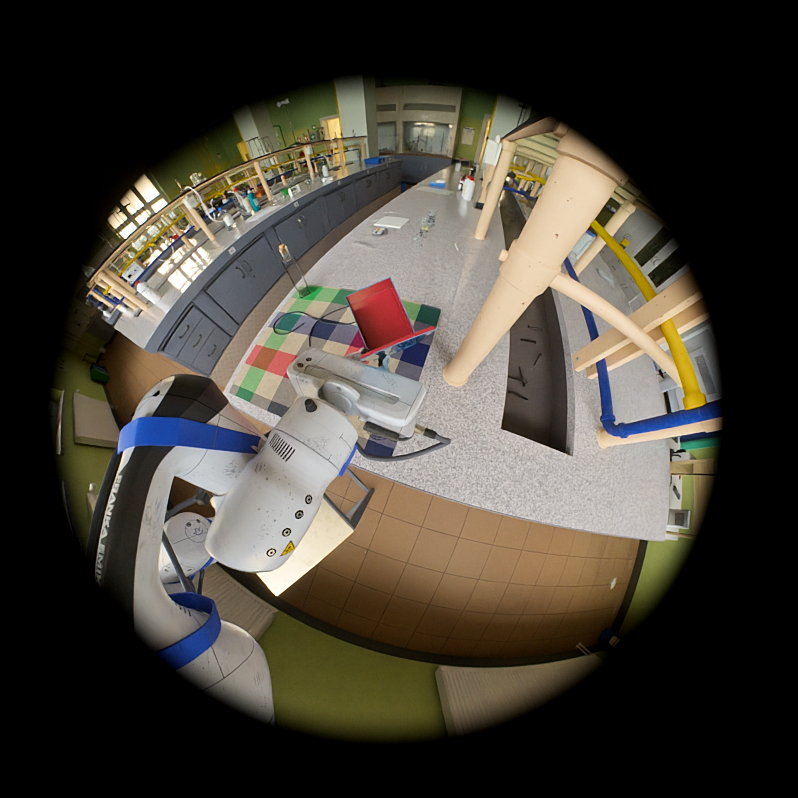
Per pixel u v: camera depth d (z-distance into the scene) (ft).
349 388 0.654
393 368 1.408
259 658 0.198
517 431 1.557
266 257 3.755
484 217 1.754
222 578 2.409
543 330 1.917
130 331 2.172
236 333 4.023
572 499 1.042
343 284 1.757
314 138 7.536
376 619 2.854
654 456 1.022
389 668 1.931
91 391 3.946
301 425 0.490
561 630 2.152
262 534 0.330
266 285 4.259
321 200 4.146
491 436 1.238
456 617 2.772
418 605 2.947
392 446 1.237
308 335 1.543
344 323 1.564
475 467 1.181
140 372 5.438
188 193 1.673
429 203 2.644
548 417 1.579
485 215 1.719
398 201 2.690
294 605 2.940
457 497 1.129
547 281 0.418
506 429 1.568
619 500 0.965
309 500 0.440
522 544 3.219
